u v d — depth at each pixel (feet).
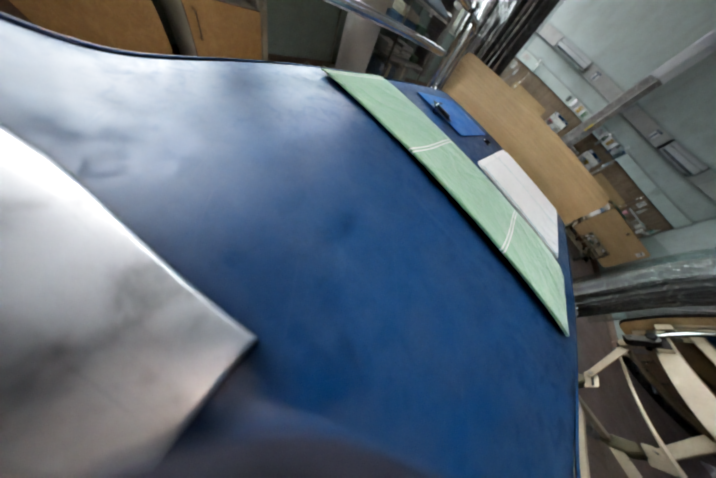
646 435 5.423
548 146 2.204
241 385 0.348
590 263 11.671
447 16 5.890
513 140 2.445
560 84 9.461
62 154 0.365
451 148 1.314
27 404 0.196
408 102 1.385
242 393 0.343
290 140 0.709
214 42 2.969
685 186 8.236
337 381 0.421
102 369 0.232
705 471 5.962
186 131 0.543
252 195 0.543
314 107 0.873
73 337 0.231
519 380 0.676
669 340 2.471
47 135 0.368
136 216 0.388
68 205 0.289
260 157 0.617
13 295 0.224
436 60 9.840
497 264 0.980
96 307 0.257
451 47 2.031
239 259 0.451
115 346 0.250
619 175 9.660
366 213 0.696
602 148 9.649
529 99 10.750
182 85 0.618
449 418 0.485
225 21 2.830
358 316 0.510
